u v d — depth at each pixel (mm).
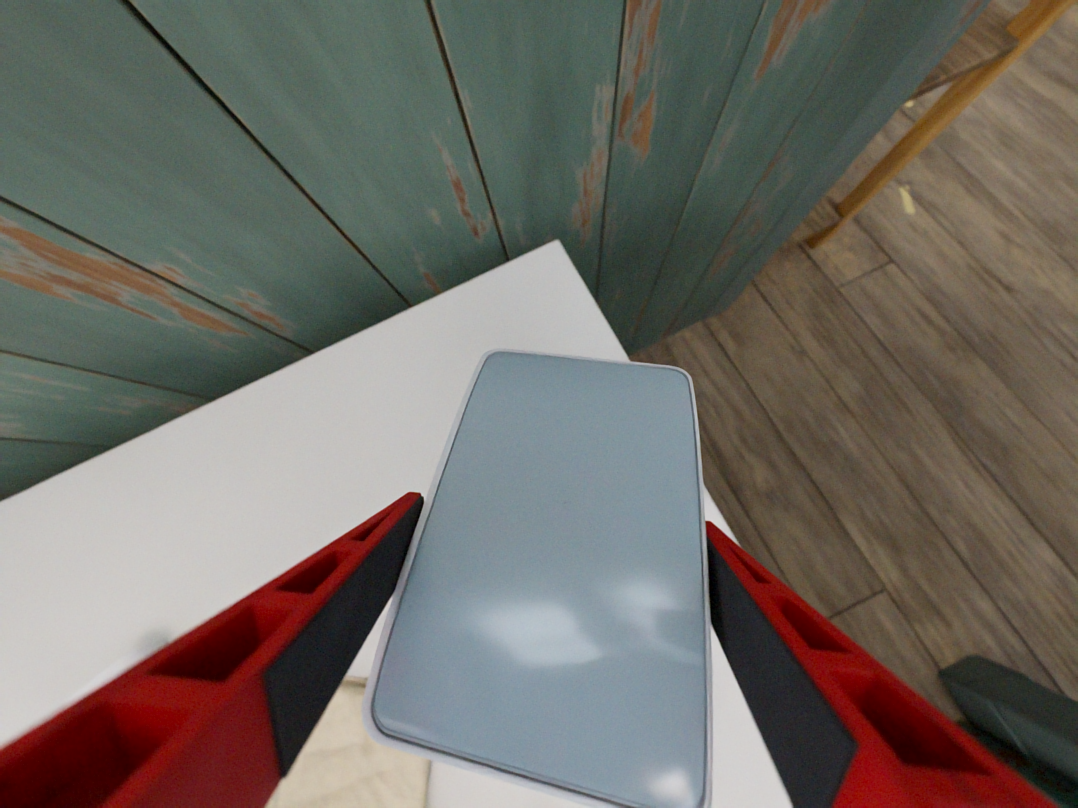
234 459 335
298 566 66
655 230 527
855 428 995
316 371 351
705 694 70
